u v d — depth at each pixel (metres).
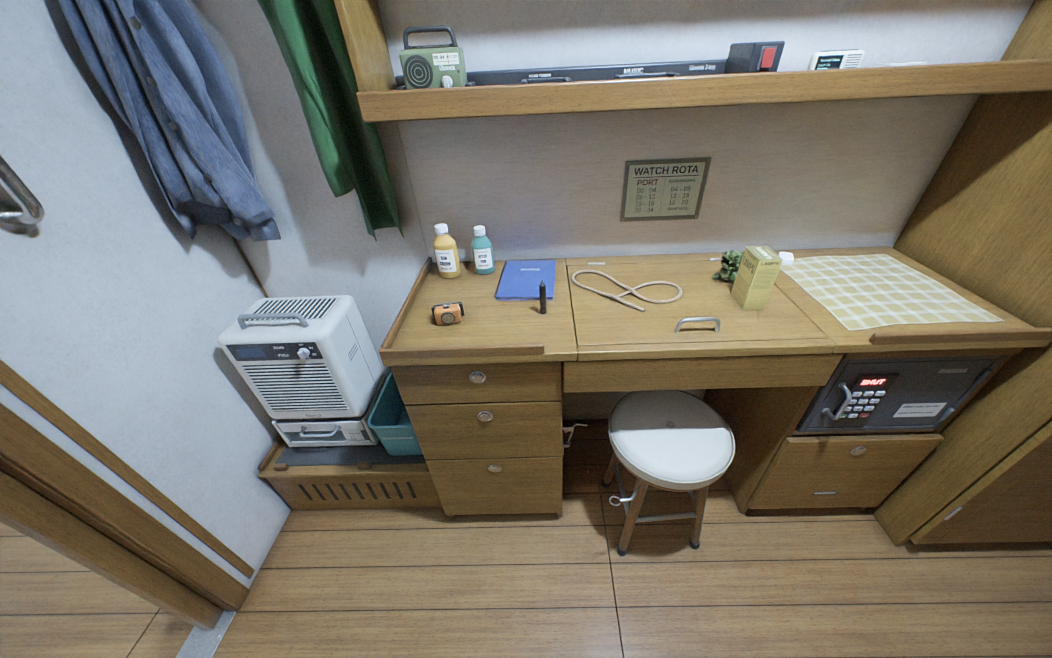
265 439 1.235
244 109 0.930
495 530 1.259
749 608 1.058
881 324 0.830
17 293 0.666
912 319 0.839
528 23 0.830
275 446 1.253
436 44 0.852
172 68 0.804
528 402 0.910
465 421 0.951
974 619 1.018
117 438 0.813
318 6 0.730
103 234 0.799
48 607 1.131
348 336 1.091
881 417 0.959
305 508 1.331
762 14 0.820
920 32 0.838
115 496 0.797
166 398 0.920
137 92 0.778
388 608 1.093
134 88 0.773
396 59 0.869
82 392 0.754
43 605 1.136
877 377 0.864
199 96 0.827
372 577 1.160
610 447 1.502
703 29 0.836
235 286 1.135
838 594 1.076
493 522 1.281
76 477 0.733
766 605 1.062
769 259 0.818
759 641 0.999
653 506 1.303
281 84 0.899
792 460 1.051
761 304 0.886
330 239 1.137
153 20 0.745
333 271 1.203
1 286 0.646
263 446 1.226
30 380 0.679
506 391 0.885
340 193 0.922
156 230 0.908
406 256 1.171
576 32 0.839
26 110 0.685
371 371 1.226
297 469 1.200
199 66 0.849
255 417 1.196
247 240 1.139
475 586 1.129
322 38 0.801
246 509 1.150
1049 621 1.008
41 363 0.694
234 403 1.118
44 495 0.712
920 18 0.824
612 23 0.829
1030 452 0.839
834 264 1.057
